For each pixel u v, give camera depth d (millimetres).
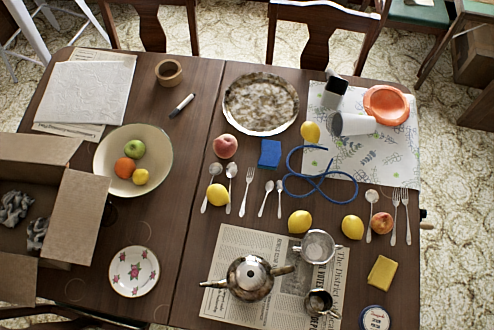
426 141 2166
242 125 1322
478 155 2126
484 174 2073
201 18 2586
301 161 1267
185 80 1411
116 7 2650
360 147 1288
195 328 1043
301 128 1271
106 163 1219
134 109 1357
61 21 2602
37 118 1336
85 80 1408
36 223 1124
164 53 1472
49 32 2557
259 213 1185
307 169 1253
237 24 2558
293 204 1202
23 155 1068
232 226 1166
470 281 1815
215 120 1335
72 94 1381
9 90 2339
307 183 1233
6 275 927
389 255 1130
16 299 922
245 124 1323
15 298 922
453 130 2199
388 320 1019
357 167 1256
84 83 1402
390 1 1879
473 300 1774
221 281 1033
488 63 2117
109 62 1445
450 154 2129
